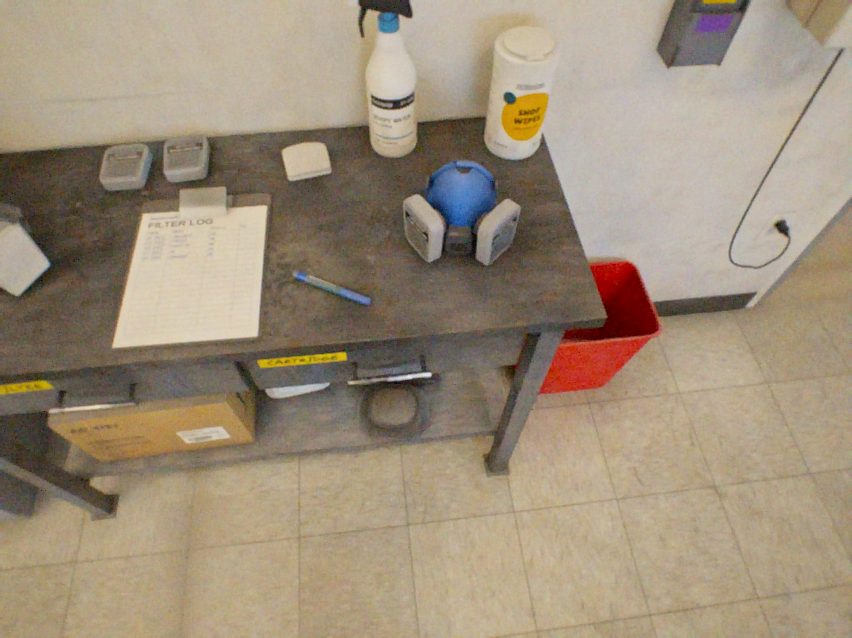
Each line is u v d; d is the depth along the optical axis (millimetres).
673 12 990
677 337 1908
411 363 1005
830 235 2168
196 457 1459
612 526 1571
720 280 1803
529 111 971
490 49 1025
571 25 1003
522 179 1038
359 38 977
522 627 1433
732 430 1729
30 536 1534
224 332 848
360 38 978
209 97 1039
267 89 1040
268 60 991
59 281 900
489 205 904
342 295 883
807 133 1295
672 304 1886
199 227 960
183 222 965
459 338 876
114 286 896
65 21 890
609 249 1590
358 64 1019
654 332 1505
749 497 1618
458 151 1076
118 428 1294
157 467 1445
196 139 1045
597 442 1704
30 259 872
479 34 997
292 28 948
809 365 1855
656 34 1036
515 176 1042
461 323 867
